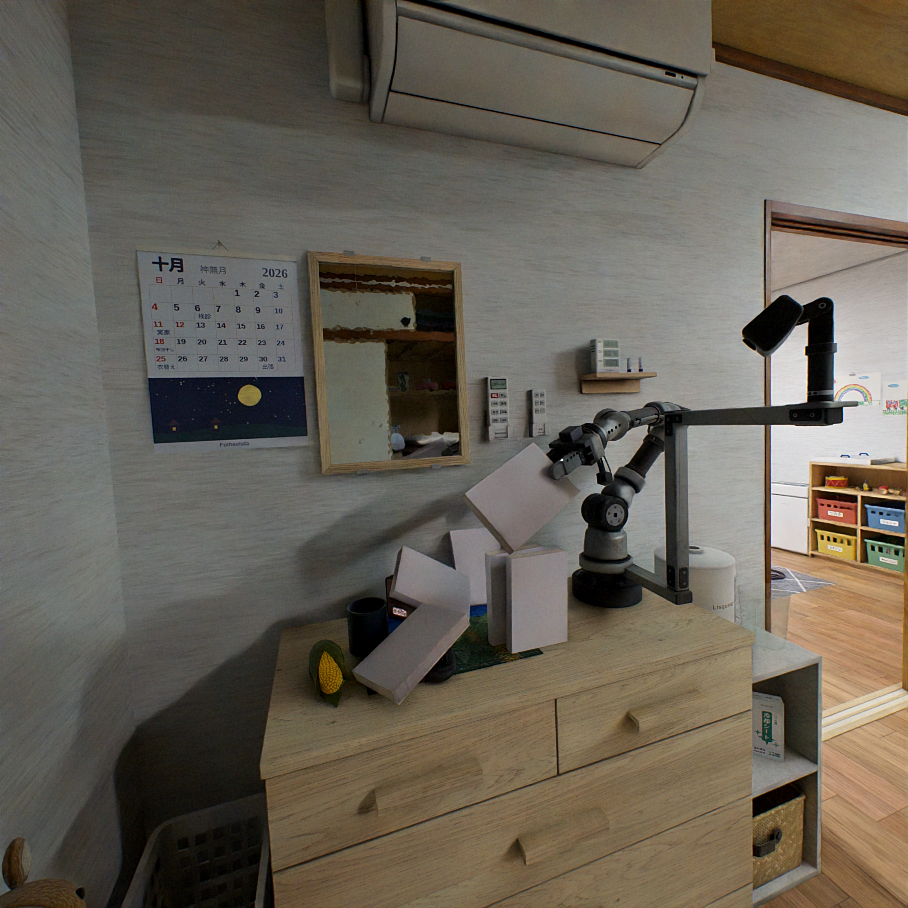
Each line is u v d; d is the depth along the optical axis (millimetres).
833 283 3644
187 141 910
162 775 948
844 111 1533
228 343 946
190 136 911
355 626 833
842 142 1537
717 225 1373
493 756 708
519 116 1032
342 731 649
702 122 1336
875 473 3434
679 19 1002
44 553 663
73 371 777
